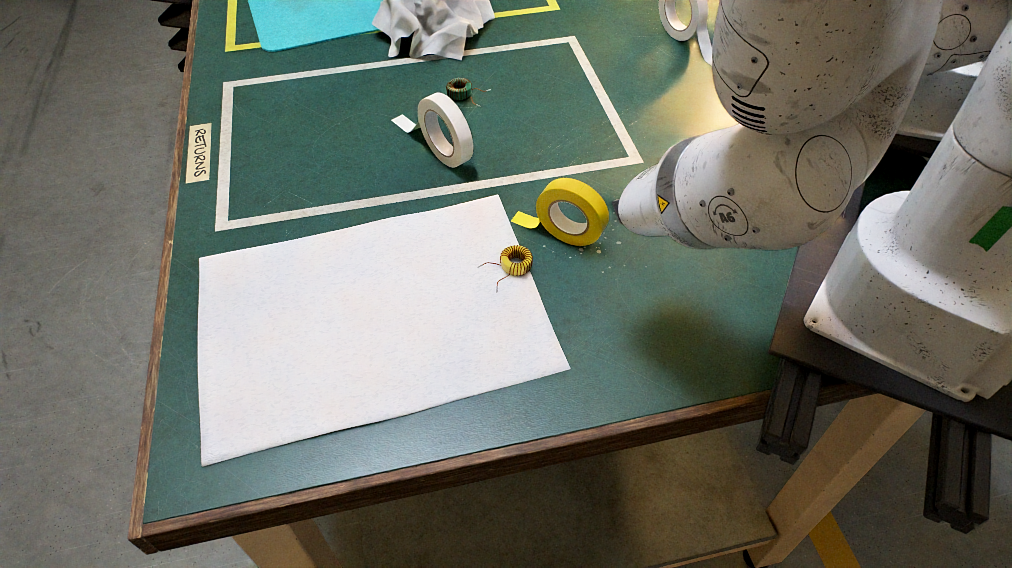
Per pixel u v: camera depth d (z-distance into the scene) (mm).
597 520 1059
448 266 646
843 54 301
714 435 1149
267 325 604
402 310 612
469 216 689
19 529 1244
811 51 300
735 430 1361
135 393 1423
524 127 781
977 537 1224
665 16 893
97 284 1611
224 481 514
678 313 611
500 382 566
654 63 861
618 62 863
